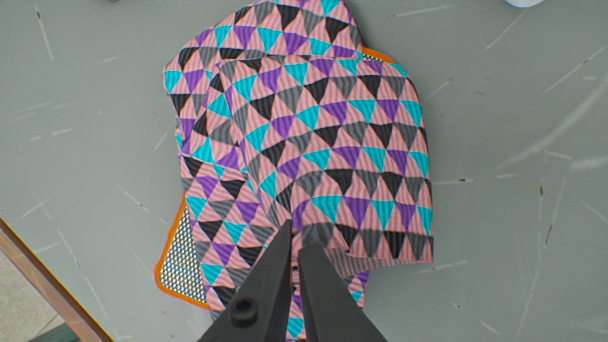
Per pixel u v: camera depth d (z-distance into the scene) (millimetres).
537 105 175
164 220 183
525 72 176
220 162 148
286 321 101
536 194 173
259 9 155
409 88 142
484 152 175
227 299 156
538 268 171
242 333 74
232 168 150
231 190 158
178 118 159
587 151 172
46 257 185
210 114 148
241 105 137
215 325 76
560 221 171
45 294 183
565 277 170
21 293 1115
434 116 177
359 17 182
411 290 174
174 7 188
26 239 186
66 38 191
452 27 179
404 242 119
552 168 173
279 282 88
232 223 158
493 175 174
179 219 163
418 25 180
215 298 157
